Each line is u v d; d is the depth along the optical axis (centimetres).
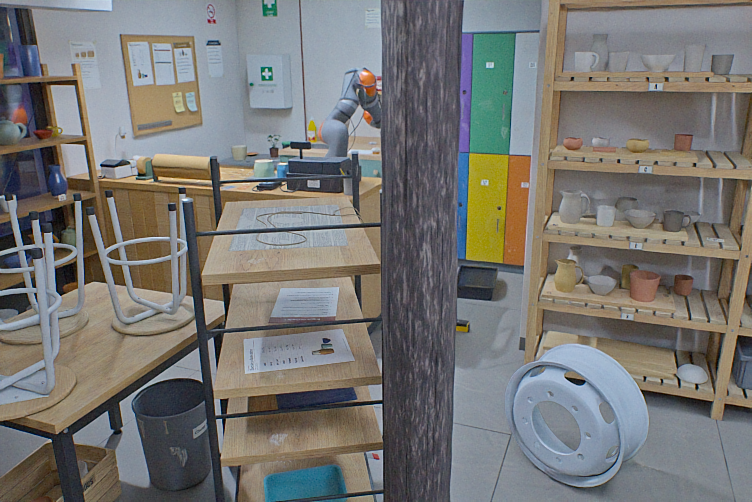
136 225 384.9
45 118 380.4
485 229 475.5
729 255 266.7
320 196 334.2
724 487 245.0
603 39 284.7
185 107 495.2
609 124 305.4
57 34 379.3
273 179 210.0
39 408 171.9
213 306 242.3
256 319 196.2
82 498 183.4
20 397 175.7
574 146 283.7
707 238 276.1
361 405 169.6
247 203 214.2
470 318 401.5
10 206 225.0
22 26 360.4
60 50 382.5
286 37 536.5
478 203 471.5
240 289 221.2
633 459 262.3
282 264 152.4
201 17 504.4
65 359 201.8
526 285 345.5
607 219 287.4
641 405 237.0
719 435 277.7
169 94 476.2
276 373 163.2
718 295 305.9
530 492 243.6
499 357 350.3
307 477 206.1
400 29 117.1
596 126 307.9
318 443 166.8
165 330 219.7
